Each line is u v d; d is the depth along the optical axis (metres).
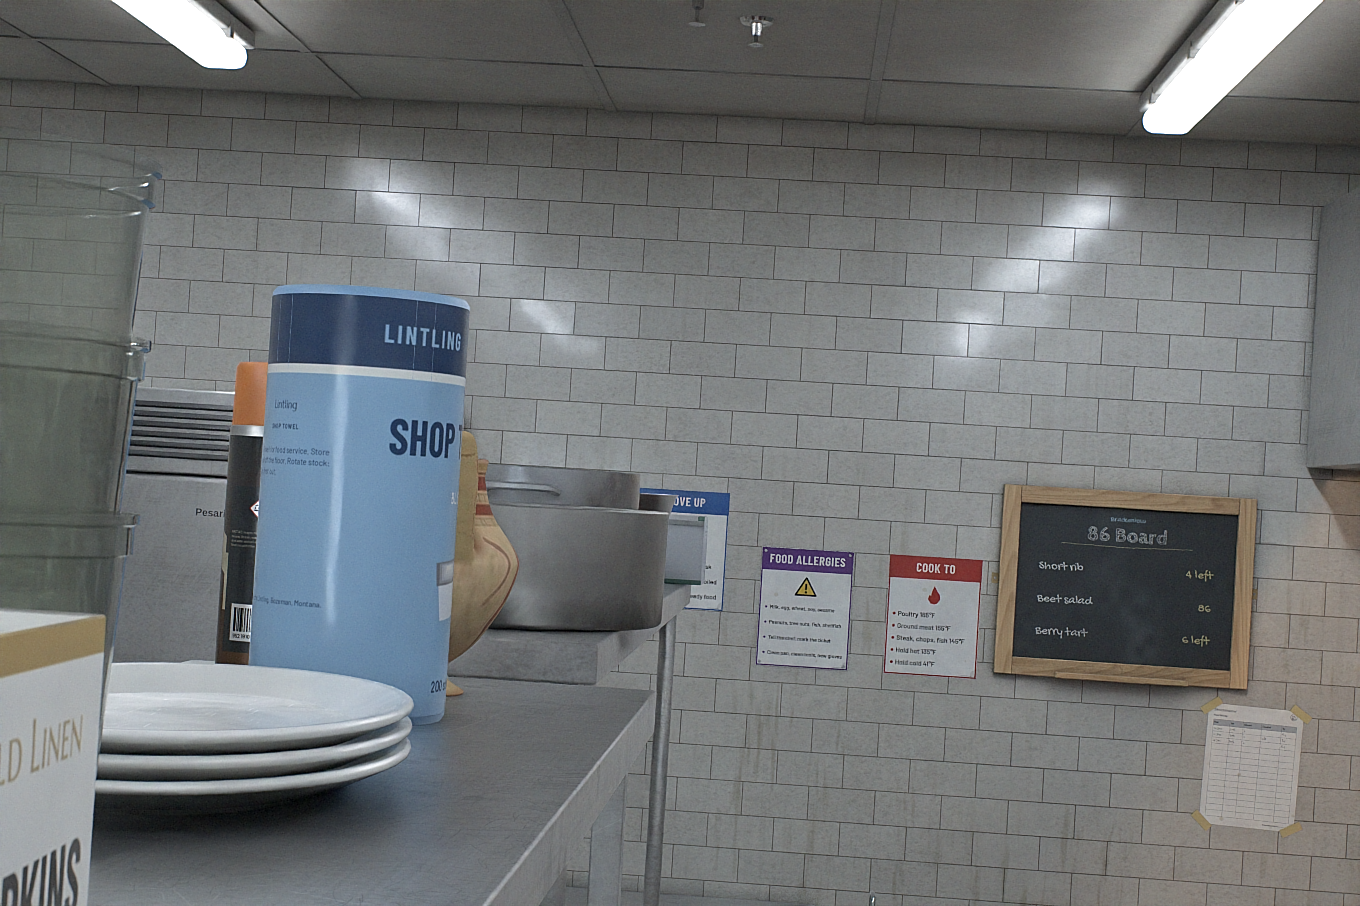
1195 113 4.101
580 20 3.992
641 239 4.905
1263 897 4.789
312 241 4.952
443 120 4.939
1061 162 4.851
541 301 4.917
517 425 4.914
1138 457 4.826
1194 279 4.827
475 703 1.496
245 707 1.100
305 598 1.316
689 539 2.984
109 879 0.792
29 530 4.978
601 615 1.884
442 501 1.350
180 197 4.973
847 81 4.394
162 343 4.968
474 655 1.745
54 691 0.440
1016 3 3.654
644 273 4.903
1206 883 4.797
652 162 4.908
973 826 4.831
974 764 4.834
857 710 4.853
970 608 4.841
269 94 4.965
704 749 4.872
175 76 4.830
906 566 4.852
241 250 4.962
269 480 1.342
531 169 4.924
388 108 4.948
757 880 4.858
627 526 1.905
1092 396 4.836
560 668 1.740
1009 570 4.819
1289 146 4.821
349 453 1.315
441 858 0.876
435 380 1.340
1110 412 4.832
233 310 4.960
